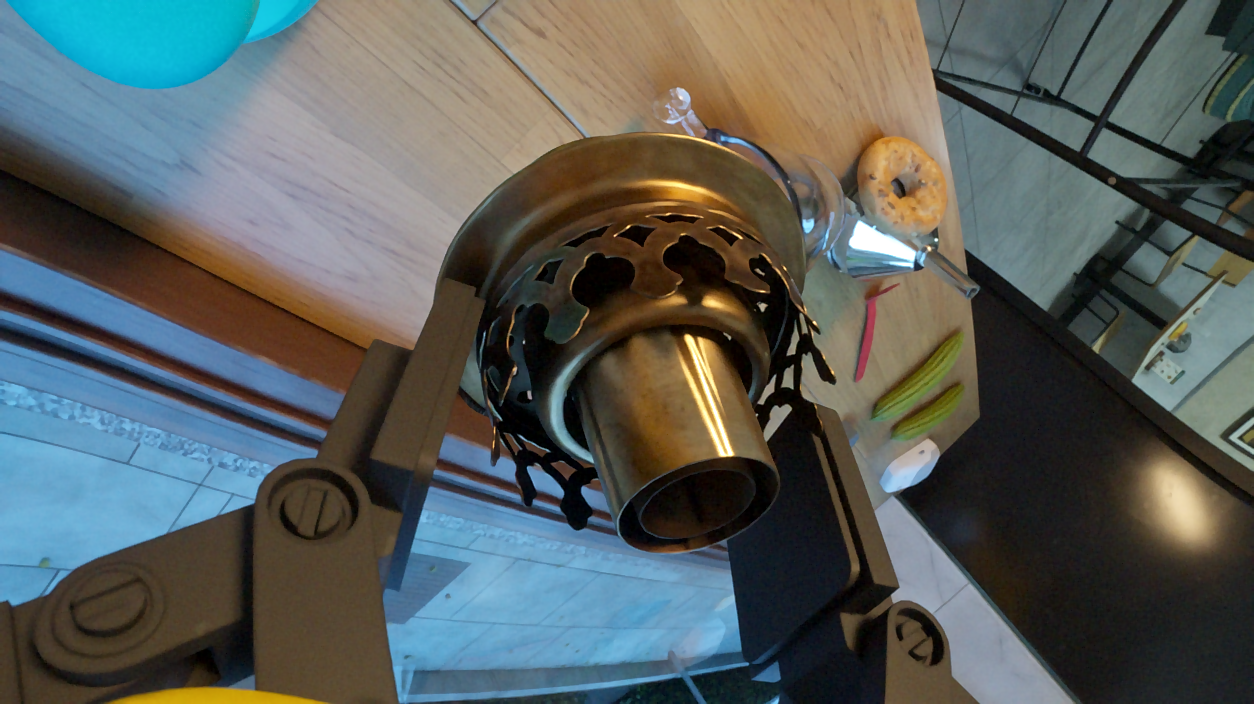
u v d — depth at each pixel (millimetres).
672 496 94
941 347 845
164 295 251
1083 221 3181
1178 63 2506
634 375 85
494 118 323
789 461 105
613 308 86
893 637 74
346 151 293
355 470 69
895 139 470
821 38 387
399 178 318
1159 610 1046
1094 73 2165
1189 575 1039
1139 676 1026
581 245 84
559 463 501
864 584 79
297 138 275
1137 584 1084
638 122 369
